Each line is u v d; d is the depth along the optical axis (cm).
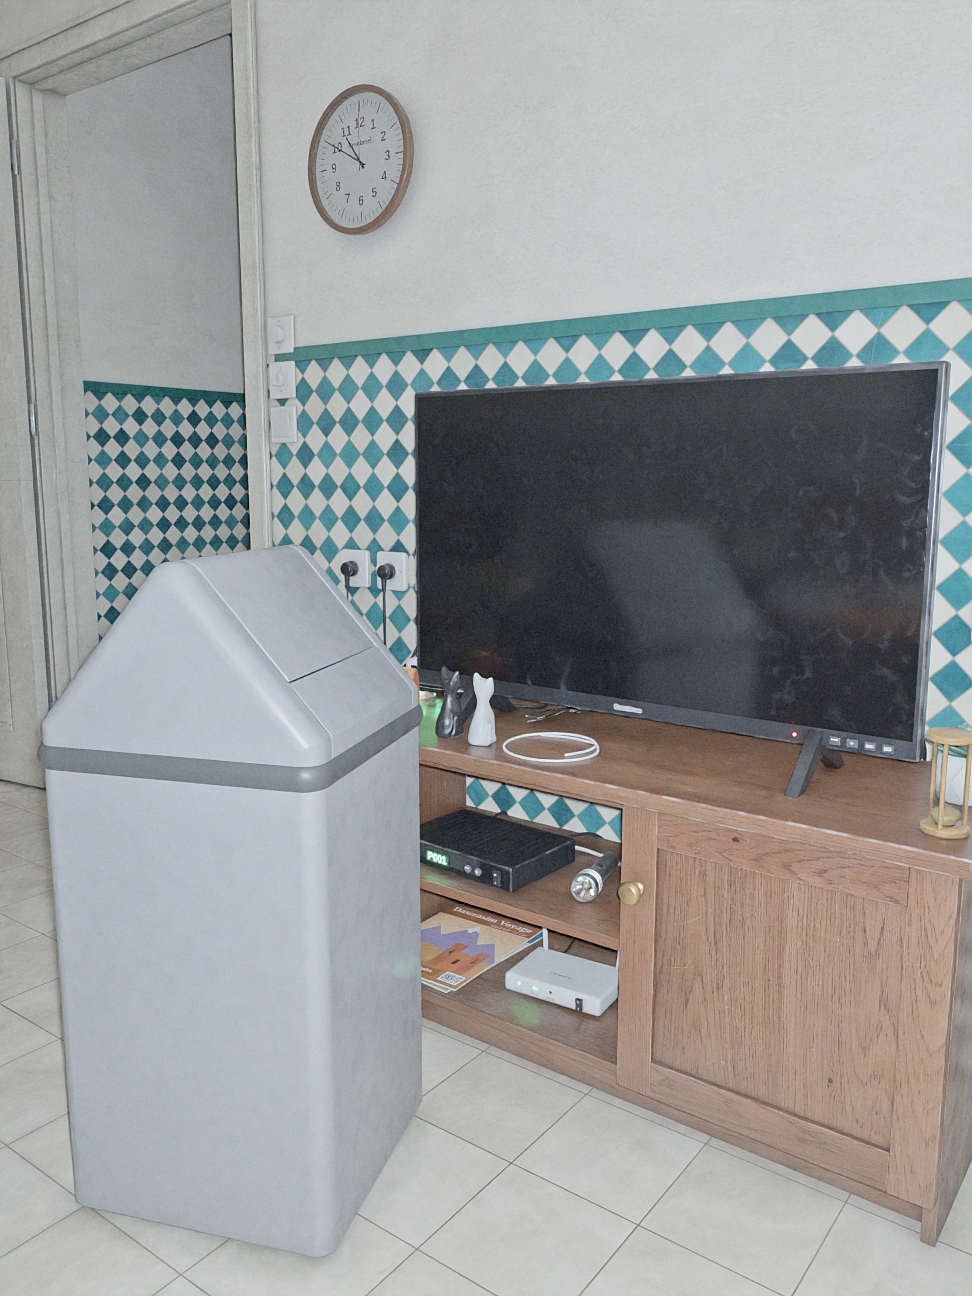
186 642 114.8
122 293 322.8
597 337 185.5
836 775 147.5
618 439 156.0
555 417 162.2
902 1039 124.1
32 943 208.8
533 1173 140.5
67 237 299.2
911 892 121.2
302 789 113.4
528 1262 124.6
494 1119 152.2
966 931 123.6
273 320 233.3
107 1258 125.1
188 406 346.5
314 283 225.4
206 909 119.6
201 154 341.0
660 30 171.1
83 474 310.5
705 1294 119.8
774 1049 135.4
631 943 145.8
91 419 318.4
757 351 168.2
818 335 162.0
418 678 177.2
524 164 189.9
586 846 186.7
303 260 226.5
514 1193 136.5
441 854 172.8
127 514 331.8
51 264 294.9
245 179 232.4
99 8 254.3
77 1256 125.4
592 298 185.1
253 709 113.8
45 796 303.8
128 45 258.9
